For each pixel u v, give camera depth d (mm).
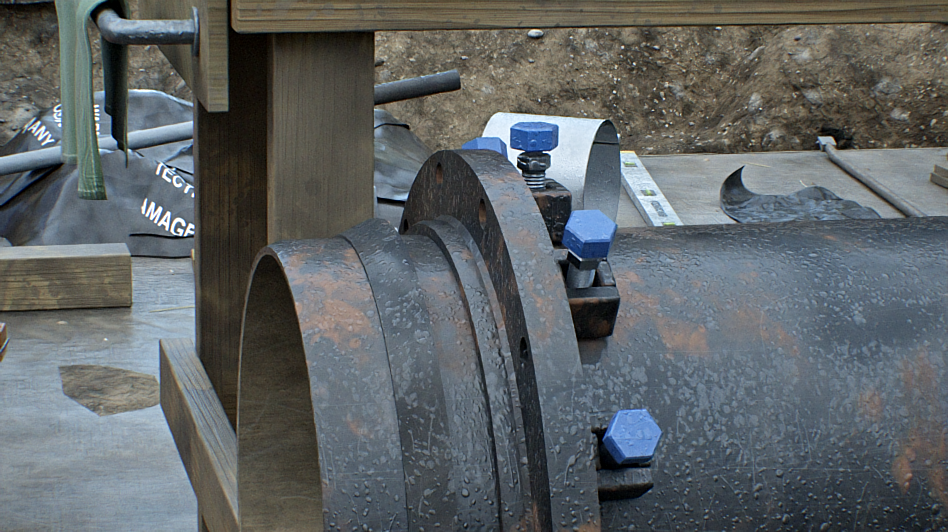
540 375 1557
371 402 1596
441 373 1617
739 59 8415
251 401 1960
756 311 1697
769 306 1703
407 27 2014
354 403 1593
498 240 1640
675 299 1695
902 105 8057
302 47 2038
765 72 8228
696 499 1620
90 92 2165
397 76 8472
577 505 1535
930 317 1717
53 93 8548
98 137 4534
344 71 2051
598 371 1640
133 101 4885
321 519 1994
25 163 4425
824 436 1651
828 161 5240
